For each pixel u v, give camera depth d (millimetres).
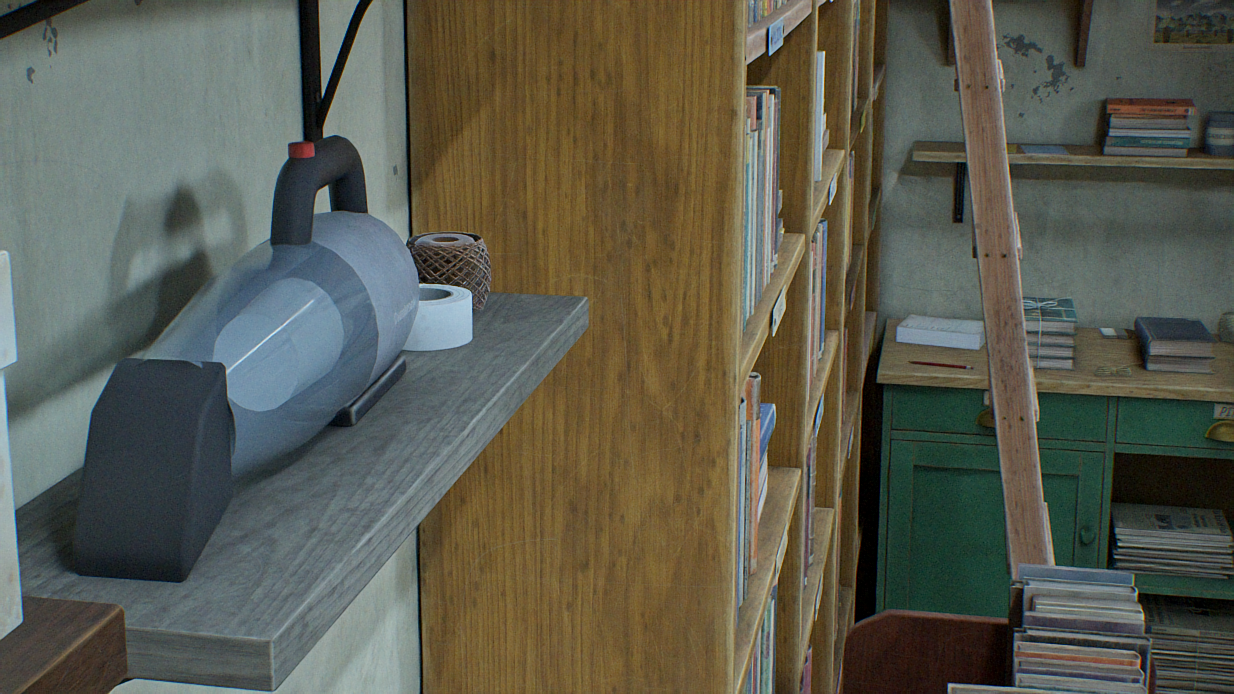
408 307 1151
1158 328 4373
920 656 2503
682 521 1650
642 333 1619
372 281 1094
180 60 1152
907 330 4568
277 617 817
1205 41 4506
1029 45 4607
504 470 1679
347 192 1175
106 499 868
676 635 1677
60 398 1015
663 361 1621
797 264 2281
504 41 1589
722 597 1658
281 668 806
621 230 1603
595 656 1700
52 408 1006
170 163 1144
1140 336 4391
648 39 1559
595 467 1658
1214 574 4339
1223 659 4353
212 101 1204
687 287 1600
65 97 1005
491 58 1595
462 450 1094
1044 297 4739
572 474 1665
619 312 1620
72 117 1014
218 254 1225
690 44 1552
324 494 983
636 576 1673
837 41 3104
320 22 1401
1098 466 4254
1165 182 4605
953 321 4631
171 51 1138
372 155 1540
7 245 950
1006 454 3231
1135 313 4695
